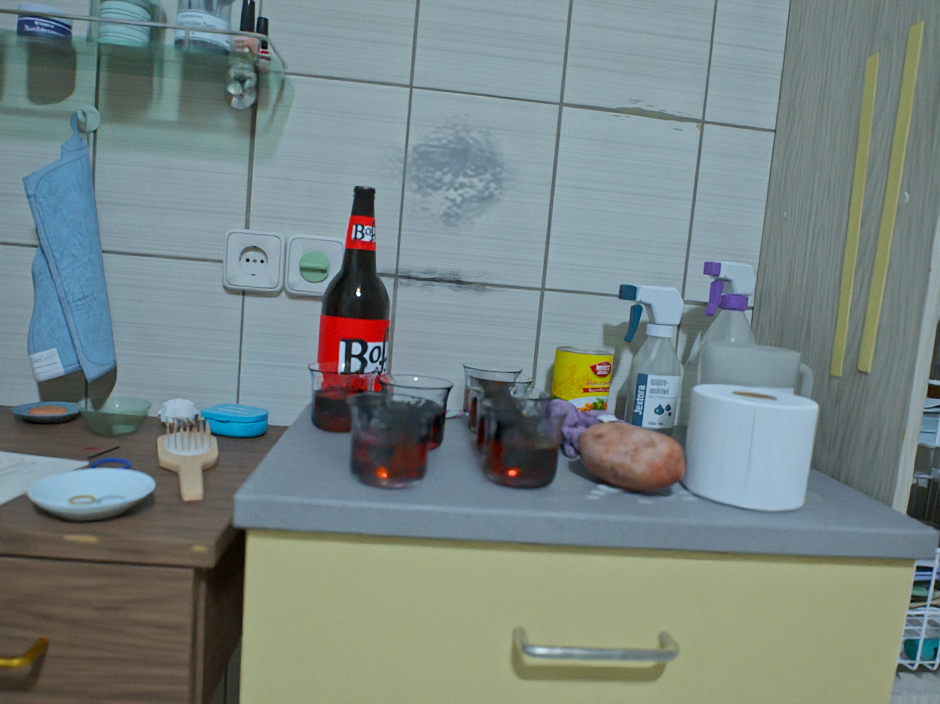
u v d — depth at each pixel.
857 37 0.744
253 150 0.862
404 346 0.906
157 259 0.866
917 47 0.646
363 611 0.539
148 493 0.550
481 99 0.878
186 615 0.517
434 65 0.868
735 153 0.915
